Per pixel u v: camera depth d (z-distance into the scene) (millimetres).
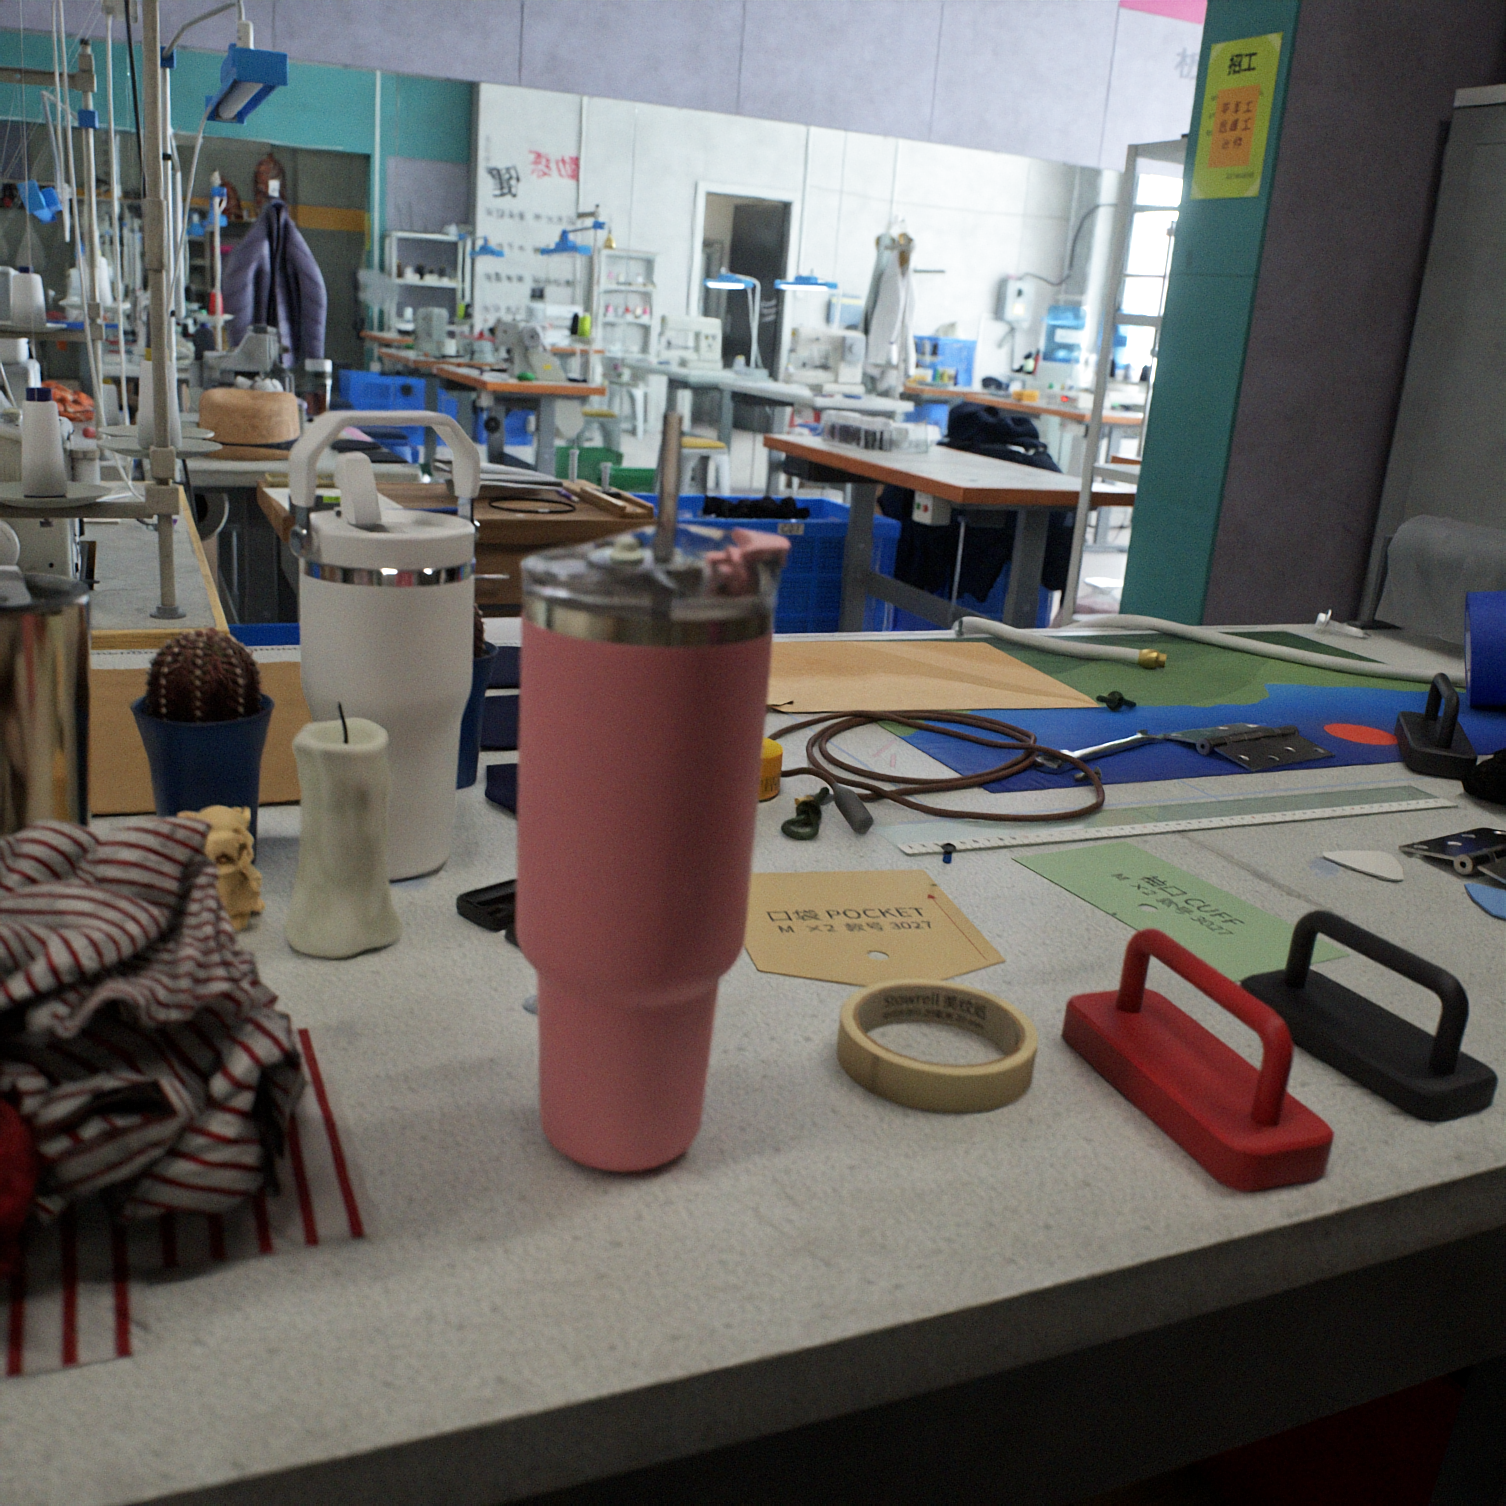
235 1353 443
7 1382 422
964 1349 501
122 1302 457
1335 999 717
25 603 694
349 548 738
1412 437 2880
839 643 1462
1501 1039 721
